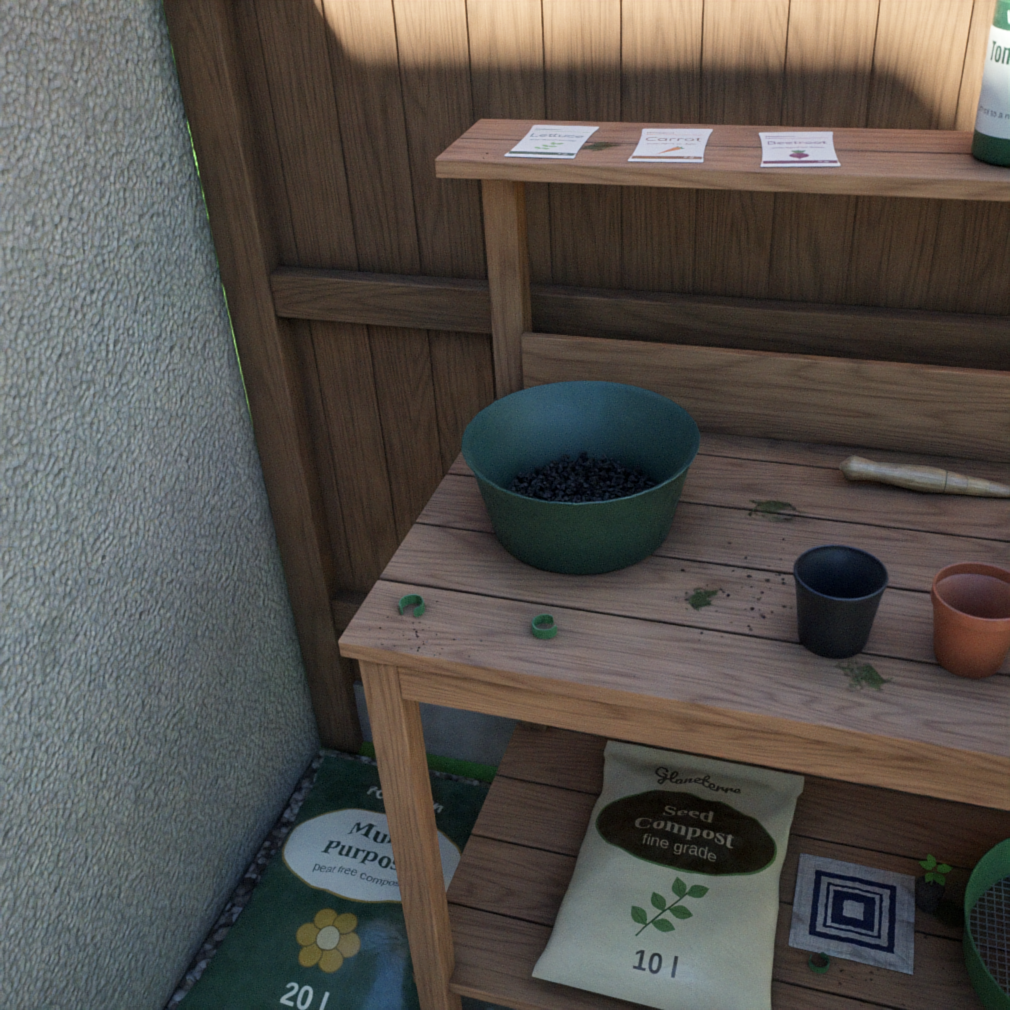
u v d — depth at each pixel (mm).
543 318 1595
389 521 1947
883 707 1071
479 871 1717
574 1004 1527
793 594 1217
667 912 1562
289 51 1532
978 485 1334
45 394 1381
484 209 1444
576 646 1170
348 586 2067
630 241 1534
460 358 1720
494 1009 1787
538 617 1197
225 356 1762
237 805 1978
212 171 1618
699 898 1573
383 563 2008
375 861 1934
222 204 1643
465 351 1710
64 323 1398
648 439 1375
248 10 1516
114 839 1635
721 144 1273
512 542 1278
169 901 1800
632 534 1233
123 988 1704
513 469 1397
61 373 1404
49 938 1518
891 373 1382
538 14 1403
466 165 1287
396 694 1246
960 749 1023
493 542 1331
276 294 1713
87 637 1518
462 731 2172
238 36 1541
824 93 1353
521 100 1471
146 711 1673
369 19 1473
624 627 1190
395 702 1254
